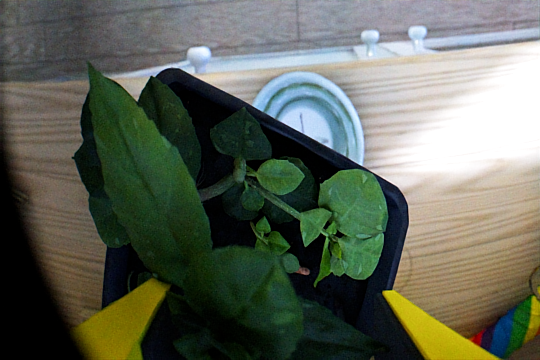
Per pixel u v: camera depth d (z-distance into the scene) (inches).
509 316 14.09
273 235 4.55
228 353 2.00
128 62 36.79
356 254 4.32
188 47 39.23
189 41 39.28
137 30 37.28
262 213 4.84
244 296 2.03
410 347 2.48
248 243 4.67
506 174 14.87
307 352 2.57
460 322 14.24
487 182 14.66
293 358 2.52
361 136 12.59
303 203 4.97
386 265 5.09
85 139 2.60
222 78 12.21
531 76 15.21
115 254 3.50
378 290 5.02
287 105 12.47
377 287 5.07
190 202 2.44
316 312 2.63
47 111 9.79
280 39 42.36
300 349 2.56
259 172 4.40
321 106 12.78
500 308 14.70
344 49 38.03
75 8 34.42
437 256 14.08
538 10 50.74
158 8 38.18
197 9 39.65
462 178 14.41
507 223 14.85
